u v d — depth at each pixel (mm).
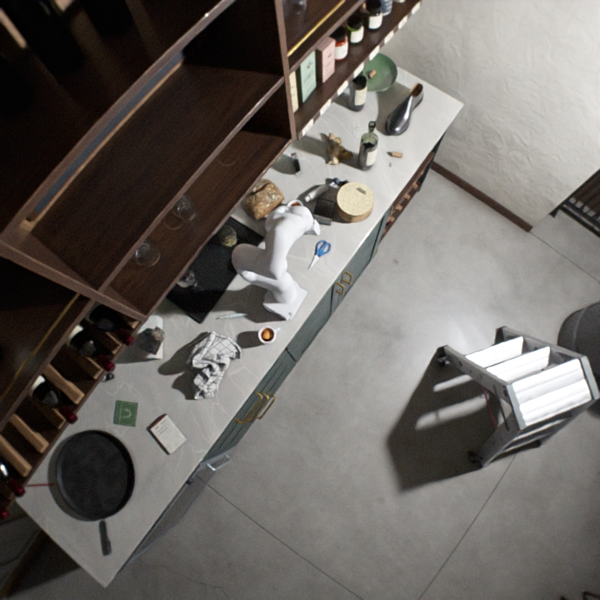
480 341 2598
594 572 2238
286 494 2428
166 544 2374
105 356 1201
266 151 1379
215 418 1648
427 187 2845
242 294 1759
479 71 1934
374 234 2079
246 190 1348
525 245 2732
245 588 2305
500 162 2392
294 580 2310
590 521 2314
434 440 2472
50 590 2308
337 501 2411
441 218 2790
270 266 1275
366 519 2381
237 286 1768
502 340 2571
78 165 1017
